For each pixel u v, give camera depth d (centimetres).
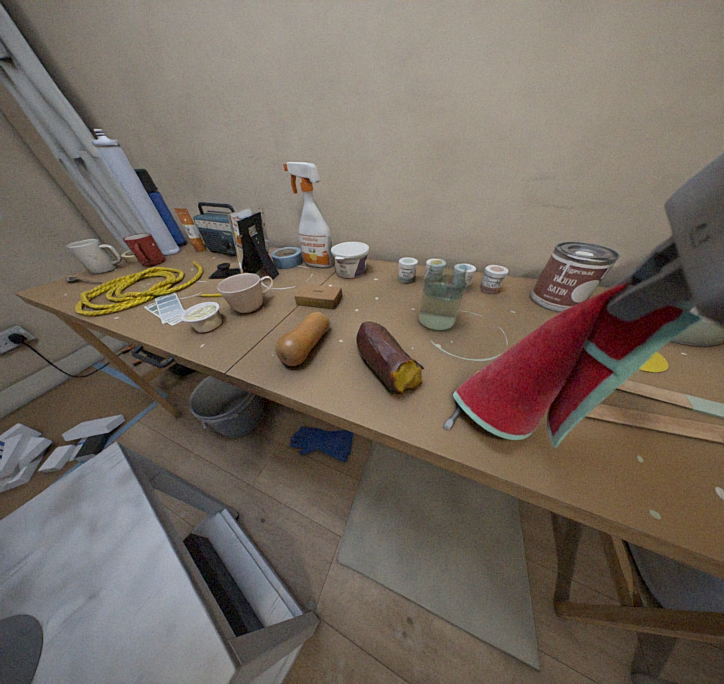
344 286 61.7
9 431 105.7
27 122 102.0
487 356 39.7
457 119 49.1
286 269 72.0
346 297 57.2
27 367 127.6
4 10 68.8
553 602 66.2
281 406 120.4
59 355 137.7
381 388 35.5
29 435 110.4
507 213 55.9
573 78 40.4
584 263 41.9
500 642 60.3
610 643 60.5
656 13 34.1
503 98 44.9
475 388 28.1
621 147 43.0
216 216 77.4
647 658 58.5
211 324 48.3
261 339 46.1
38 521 36.5
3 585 31.2
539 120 44.8
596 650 59.7
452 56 44.1
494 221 57.9
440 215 61.8
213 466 98.9
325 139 61.1
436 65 45.6
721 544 20.7
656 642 60.3
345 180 65.6
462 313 49.8
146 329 50.4
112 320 53.8
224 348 44.4
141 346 48.9
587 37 37.5
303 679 58.4
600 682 56.3
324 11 46.9
